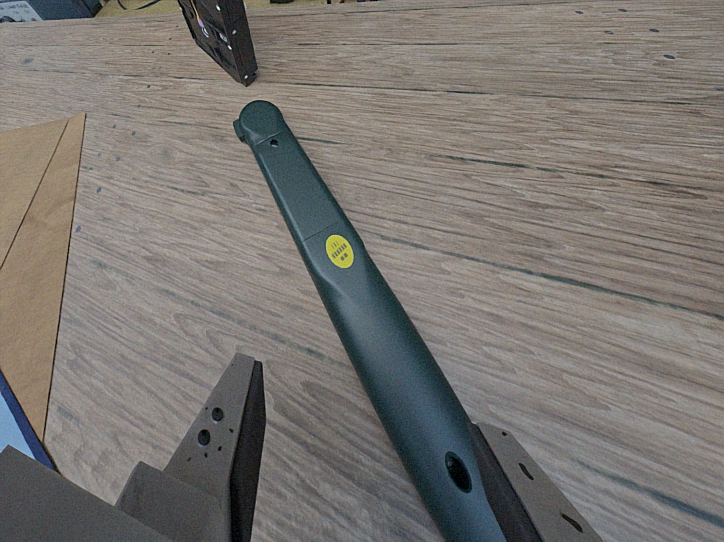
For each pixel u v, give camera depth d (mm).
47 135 269
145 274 161
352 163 178
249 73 243
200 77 279
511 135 166
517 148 160
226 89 257
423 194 155
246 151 204
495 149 163
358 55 246
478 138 170
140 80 301
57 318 155
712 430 88
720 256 113
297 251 151
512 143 163
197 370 127
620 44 191
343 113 207
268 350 126
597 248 123
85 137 258
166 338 138
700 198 127
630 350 102
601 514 83
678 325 104
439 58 221
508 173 152
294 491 99
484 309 119
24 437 124
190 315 142
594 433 93
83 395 131
